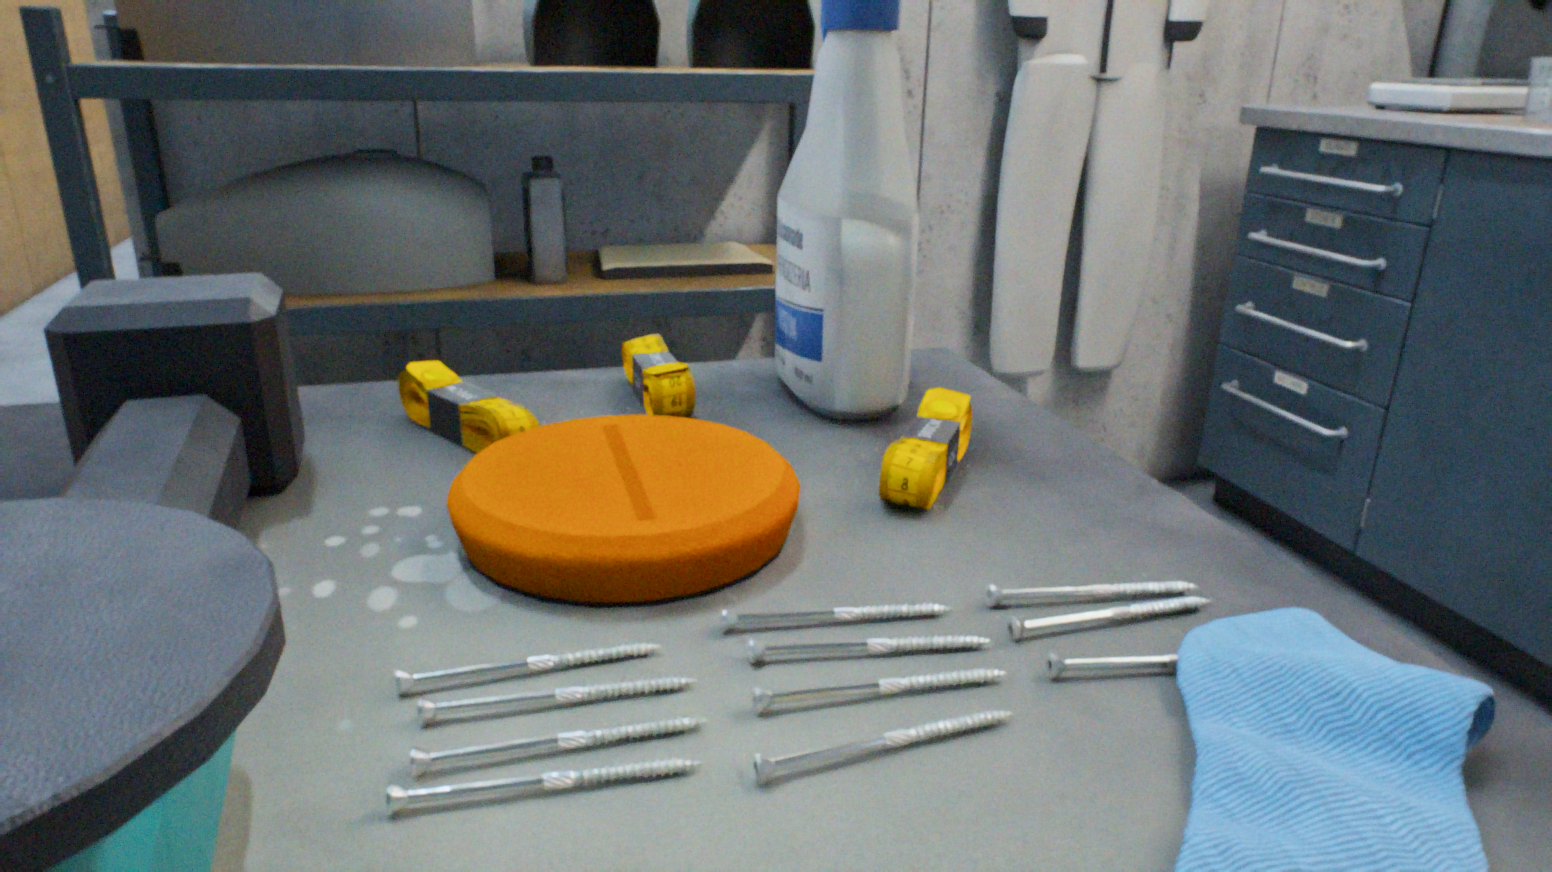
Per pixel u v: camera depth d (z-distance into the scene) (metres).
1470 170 1.778
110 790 0.140
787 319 0.569
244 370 0.420
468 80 1.542
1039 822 0.267
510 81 1.558
